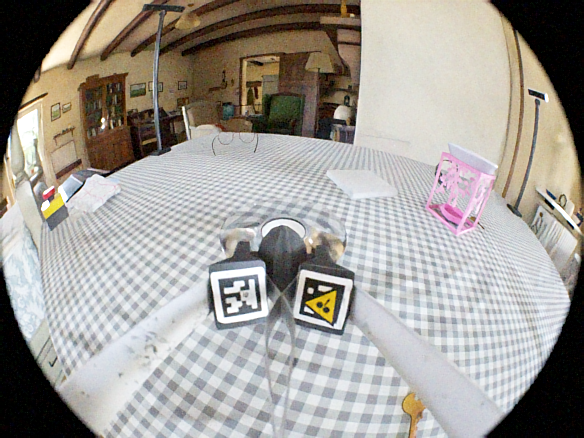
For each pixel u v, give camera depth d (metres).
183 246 0.189
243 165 0.404
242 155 0.470
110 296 0.116
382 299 0.144
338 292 0.059
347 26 0.493
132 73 2.294
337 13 1.814
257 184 0.322
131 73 2.269
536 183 0.344
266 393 0.082
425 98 0.509
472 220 0.258
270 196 0.288
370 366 0.096
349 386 0.085
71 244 0.153
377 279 0.163
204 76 4.010
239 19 1.967
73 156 1.695
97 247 0.164
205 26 2.111
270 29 2.581
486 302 0.116
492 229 0.235
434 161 0.620
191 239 0.199
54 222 0.169
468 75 0.355
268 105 2.516
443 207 0.260
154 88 0.412
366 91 0.589
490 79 0.296
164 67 3.033
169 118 3.178
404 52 0.438
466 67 0.339
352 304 0.058
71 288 0.100
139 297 0.126
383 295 0.147
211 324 0.121
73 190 0.630
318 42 2.891
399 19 0.350
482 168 0.166
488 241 0.204
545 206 0.329
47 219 0.148
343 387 0.085
